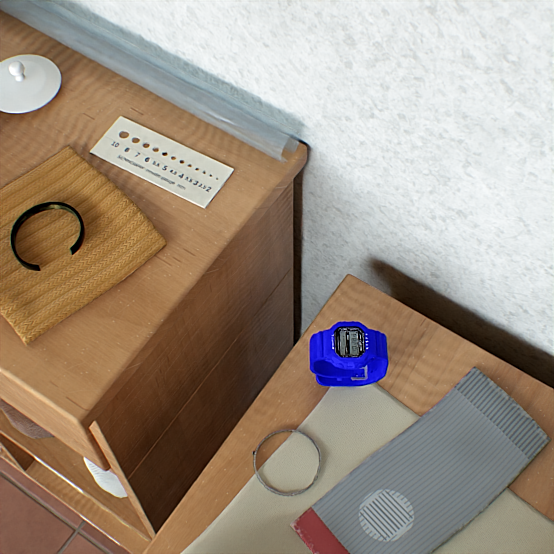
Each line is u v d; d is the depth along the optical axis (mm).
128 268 742
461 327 906
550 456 774
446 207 767
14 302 727
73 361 704
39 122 832
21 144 819
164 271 747
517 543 735
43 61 858
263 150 812
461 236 786
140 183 794
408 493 755
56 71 853
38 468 1452
